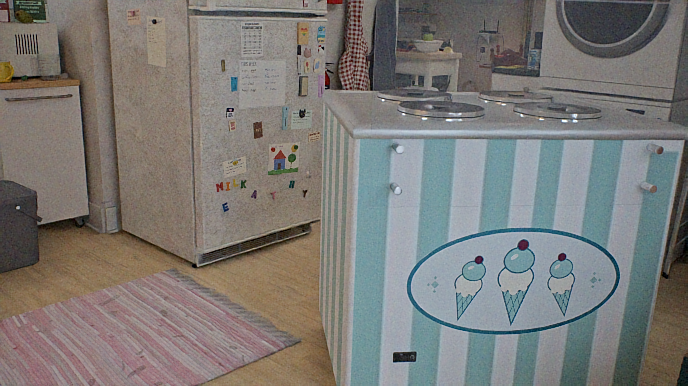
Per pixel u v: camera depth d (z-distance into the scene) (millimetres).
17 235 2856
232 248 3242
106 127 3287
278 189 3137
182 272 2928
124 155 3219
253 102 2907
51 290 2701
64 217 3354
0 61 3070
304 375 2130
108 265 2980
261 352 2250
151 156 3042
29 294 2657
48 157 3228
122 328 2386
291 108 3089
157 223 3116
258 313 2555
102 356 2192
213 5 2567
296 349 2292
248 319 2485
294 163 3180
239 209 2979
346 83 4310
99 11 3135
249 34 2811
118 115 3188
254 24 2819
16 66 3143
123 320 2449
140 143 3090
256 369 2156
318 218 3395
